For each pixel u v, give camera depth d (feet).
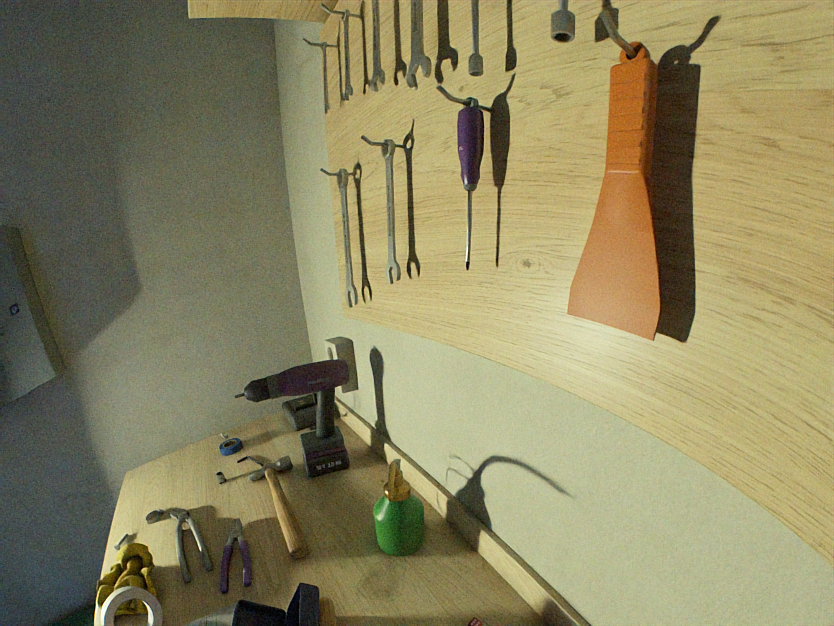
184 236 1.821
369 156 0.936
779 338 0.325
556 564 1.306
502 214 0.687
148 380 2.438
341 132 0.958
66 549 2.768
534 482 1.242
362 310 1.650
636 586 0.973
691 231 0.356
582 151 0.407
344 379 1.937
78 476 2.488
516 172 0.567
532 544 1.399
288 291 2.631
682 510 0.742
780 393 0.368
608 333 0.643
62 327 1.663
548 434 1.079
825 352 0.259
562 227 0.579
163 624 1.467
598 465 0.947
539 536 1.339
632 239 0.421
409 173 0.845
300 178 1.692
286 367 3.127
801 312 0.266
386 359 1.860
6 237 0.801
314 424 2.884
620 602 1.059
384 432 2.333
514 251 0.733
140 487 2.408
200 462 2.598
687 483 0.703
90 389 2.139
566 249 0.608
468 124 0.482
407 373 1.725
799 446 0.369
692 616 0.803
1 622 2.513
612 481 0.923
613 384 0.699
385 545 1.716
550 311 0.749
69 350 1.819
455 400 1.465
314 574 1.686
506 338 0.930
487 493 1.551
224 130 1.313
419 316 1.253
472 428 1.446
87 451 2.426
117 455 2.648
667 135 0.254
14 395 1.528
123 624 1.456
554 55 0.253
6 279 0.989
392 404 2.041
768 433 0.420
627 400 0.685
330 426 2.145
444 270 0.998
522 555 1.493
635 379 0.641
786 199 0.176
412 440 2.006
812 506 0.376
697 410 0.541
